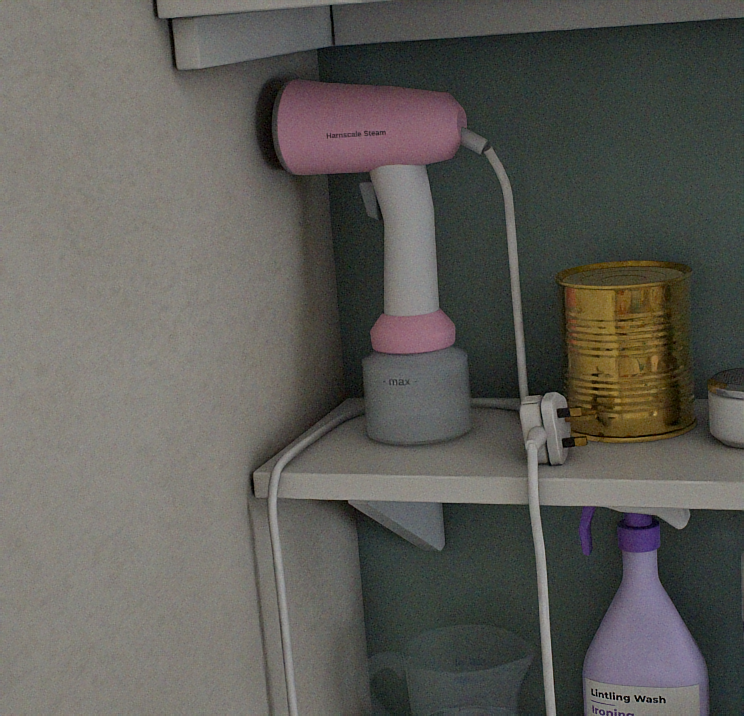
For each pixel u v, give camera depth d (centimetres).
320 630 134.1
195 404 111.4
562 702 140.3
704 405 127.9
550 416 114.1
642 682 127.6
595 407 119.9
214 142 114.6
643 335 117.8
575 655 139.0
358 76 133.3
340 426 130.5
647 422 119.2
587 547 128.7
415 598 142.5
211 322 113.9
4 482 88.3
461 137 119.8
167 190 107.4
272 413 124.5
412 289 122.3
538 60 128.4
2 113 88.3
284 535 126.7
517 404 129.7
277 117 120.0
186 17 106.9
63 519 94.3
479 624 141.1
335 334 137.8
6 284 88.6
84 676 96.6
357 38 130.5
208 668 113.2
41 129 92.2
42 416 92.1
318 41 128.3
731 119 124.8
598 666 129.1
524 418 114.8
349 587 140.9
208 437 113.4
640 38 125.5
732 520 131.9
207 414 113.2
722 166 125.8
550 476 113.0
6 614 88.4
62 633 94.1
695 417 122.7
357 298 137.8
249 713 120.0
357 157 120.0
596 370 119.2
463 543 139.9
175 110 108.6
